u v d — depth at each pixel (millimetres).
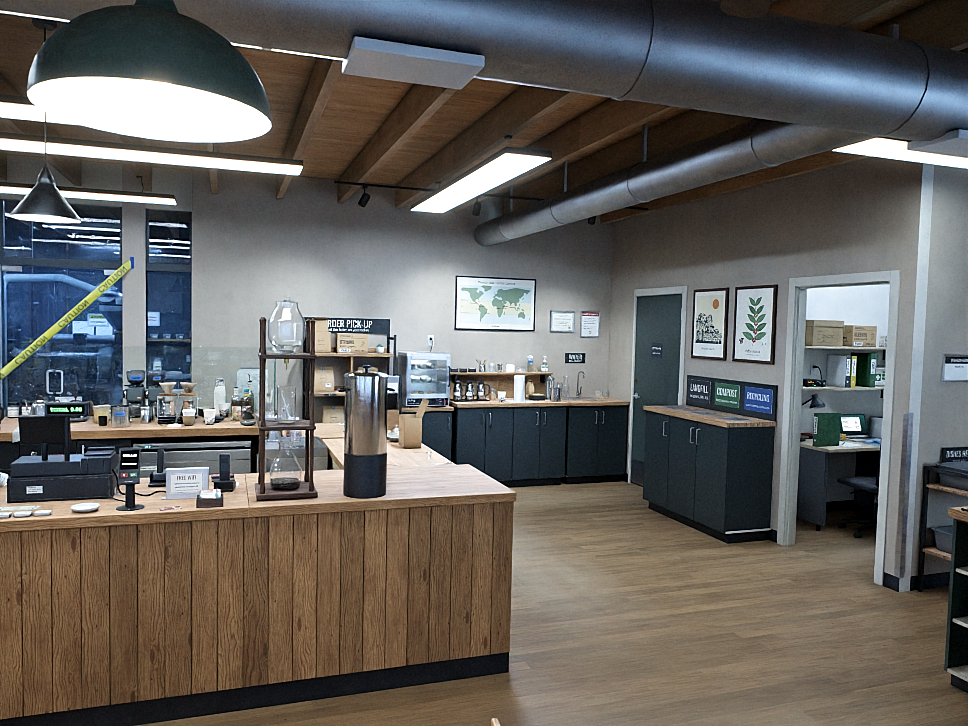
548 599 4675
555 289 8456
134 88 1381
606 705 3375
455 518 3519
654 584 4997
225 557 3180
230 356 7328
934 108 2831
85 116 1339
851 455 7213
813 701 3455
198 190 7138
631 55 2383
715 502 6057
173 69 1096
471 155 5363
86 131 5824
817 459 6443
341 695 3400
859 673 3751
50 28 3075
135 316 7158
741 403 6441
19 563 2921
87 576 3005
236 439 5360
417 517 3456
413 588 3471
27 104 3596
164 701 3145
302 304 7529
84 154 4658
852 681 3663
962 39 3068
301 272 7506
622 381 8427
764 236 6208
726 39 2463
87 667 3026
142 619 3085
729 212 6643
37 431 3237
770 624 4357
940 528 4971
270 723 3155
